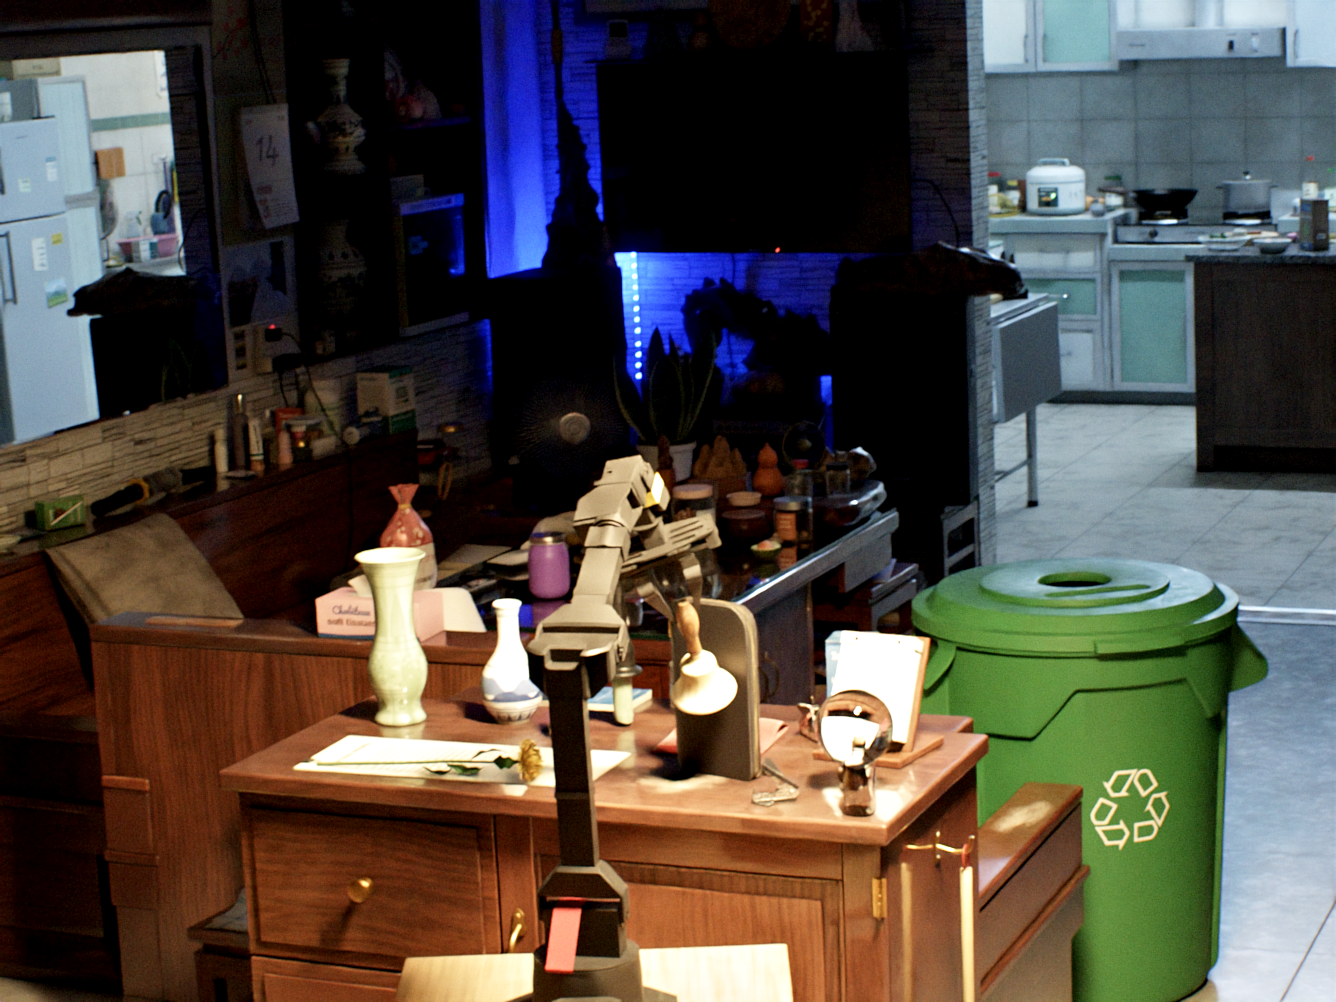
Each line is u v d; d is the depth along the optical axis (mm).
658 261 8406
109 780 4822
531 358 7991
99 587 5772
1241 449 10325
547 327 7965
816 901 3454
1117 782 4778
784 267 8254
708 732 3612
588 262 7930
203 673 4710
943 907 3650
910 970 3528
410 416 7287
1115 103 12436
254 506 6580
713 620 3578
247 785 3720
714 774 3618
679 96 8193
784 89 8064
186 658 4718
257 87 6949
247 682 4679
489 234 8141
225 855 4758
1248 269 10160
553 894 3162
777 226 8145
